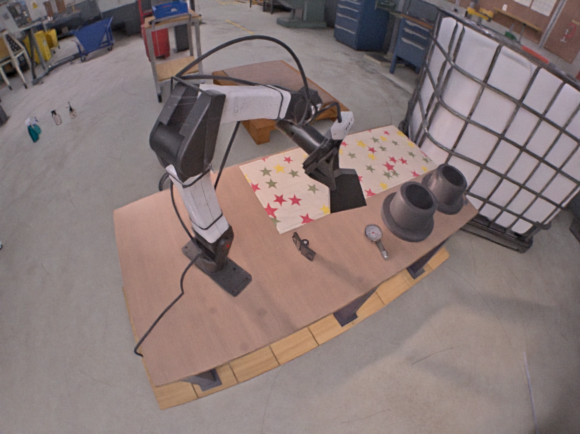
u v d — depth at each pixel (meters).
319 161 0.595
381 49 3.705
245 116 0.428
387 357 1.077
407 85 2.894
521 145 0.946
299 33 3.985
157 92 2.170
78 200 1.540
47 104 2.550
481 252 1.443
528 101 0.792
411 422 0.867
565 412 0.723
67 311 1.077
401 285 1.193
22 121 2.329
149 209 0.776
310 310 0.621
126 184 1.642
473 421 0.819
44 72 3.177
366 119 2.237
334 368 1.052
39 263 1.216
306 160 0.608
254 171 0.889
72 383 0.853
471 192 1.299
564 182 0.937
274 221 0.772
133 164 1.763
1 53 2.406
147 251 0.689
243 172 0.884
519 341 1.052
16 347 0.874
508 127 0.922
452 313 1.200
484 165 1.133
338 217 0.793
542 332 1.062
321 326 1.072
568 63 1.322
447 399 0.916
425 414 0.884
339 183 0.647
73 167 1.744
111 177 1.680
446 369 1.014
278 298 0.637
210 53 0.340
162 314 0.581
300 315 0.613
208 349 0.549
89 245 1.339
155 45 2.892
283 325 0.596
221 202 0.805
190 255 0.681
